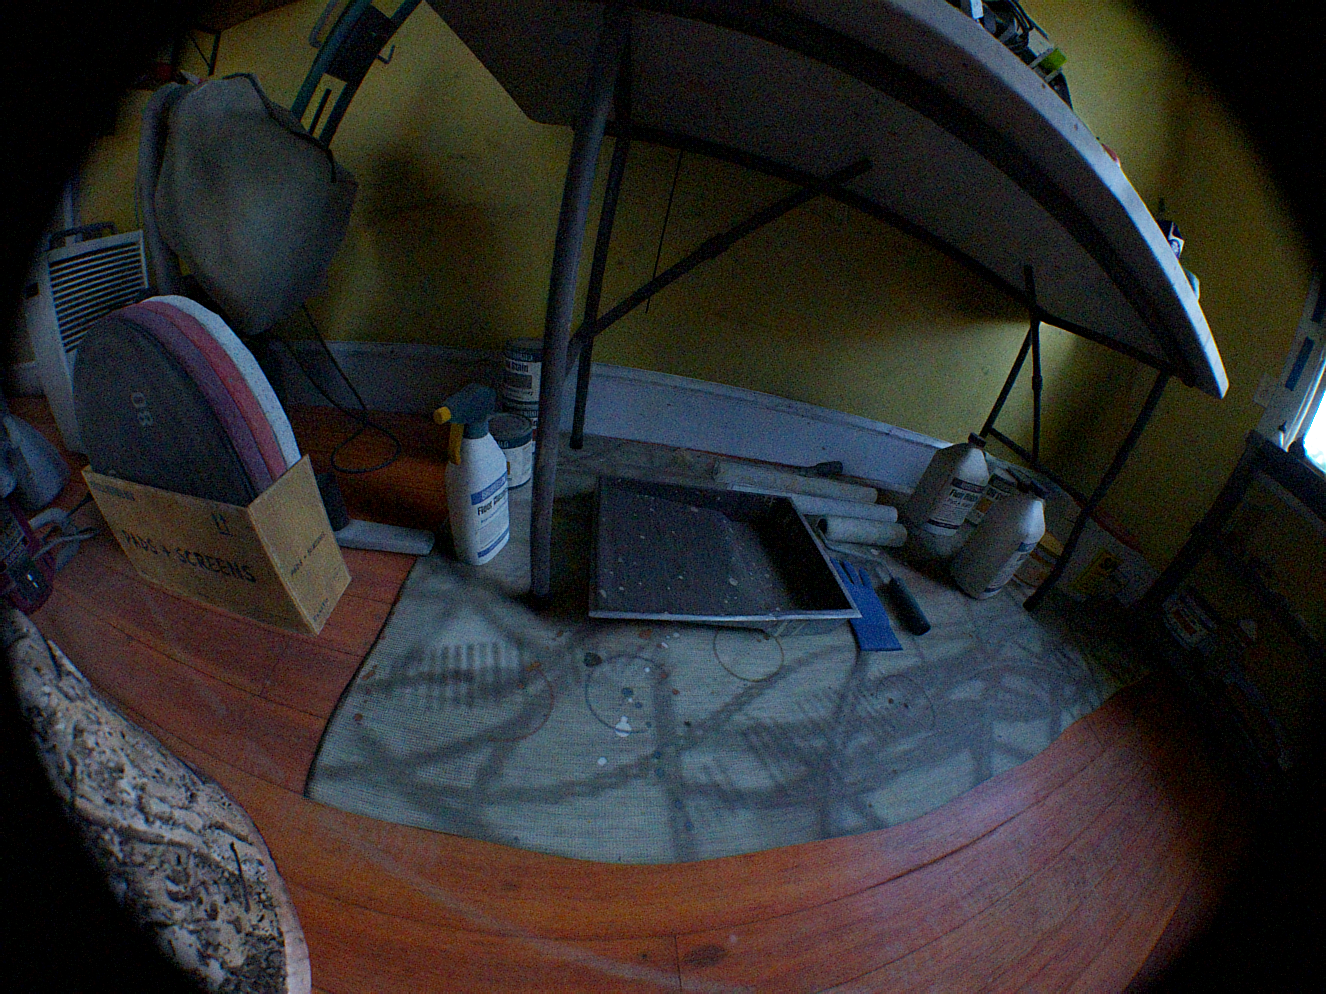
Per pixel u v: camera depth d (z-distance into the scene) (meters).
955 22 0.117
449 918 0.189
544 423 0.390
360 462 0.666
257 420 0.263
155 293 0.263
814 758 0.397
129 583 0.256
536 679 0.419
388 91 0.435
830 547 0.735
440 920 0.185
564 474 0.792
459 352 0.809
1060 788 0.350
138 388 0.164
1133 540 0.700
